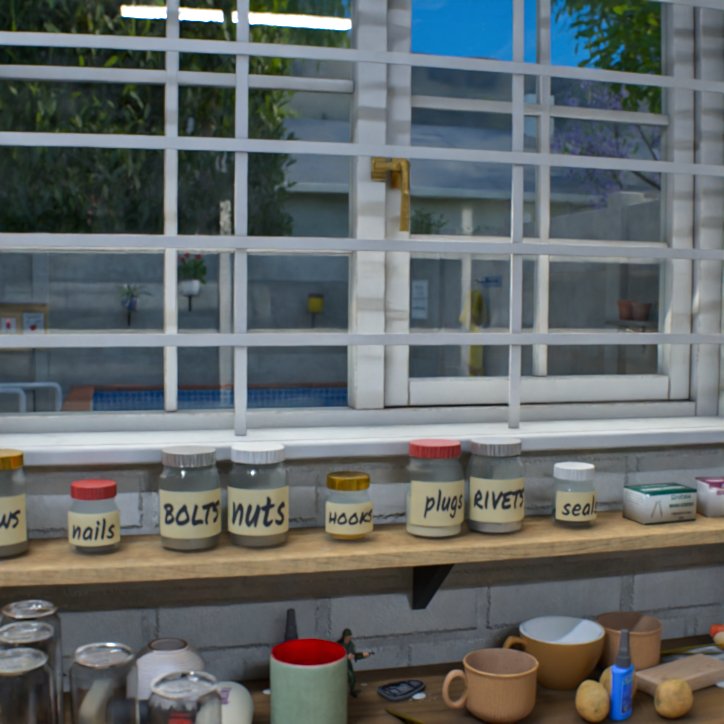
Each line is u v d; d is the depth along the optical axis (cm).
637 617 133.4
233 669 128.1
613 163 141.4
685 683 114.8
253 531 116.1
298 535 124.2
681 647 139.5
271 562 113.0
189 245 127.4
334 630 131.1
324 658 116.4
